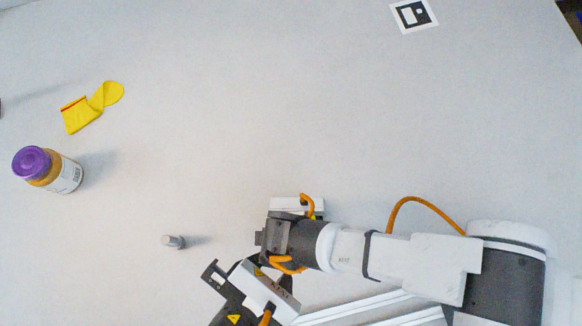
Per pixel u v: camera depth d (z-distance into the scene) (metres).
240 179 0.725
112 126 0.777
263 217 0.698
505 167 0.704
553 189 0.686
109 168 0.747
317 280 0.657
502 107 0.744
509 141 0.720
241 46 0.824
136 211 0.715
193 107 0.781
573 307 0.277
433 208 0.508
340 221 0.688
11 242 0.708
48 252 0.698
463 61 0.783
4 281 0.685
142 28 0.855
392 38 0.810
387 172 0.713
